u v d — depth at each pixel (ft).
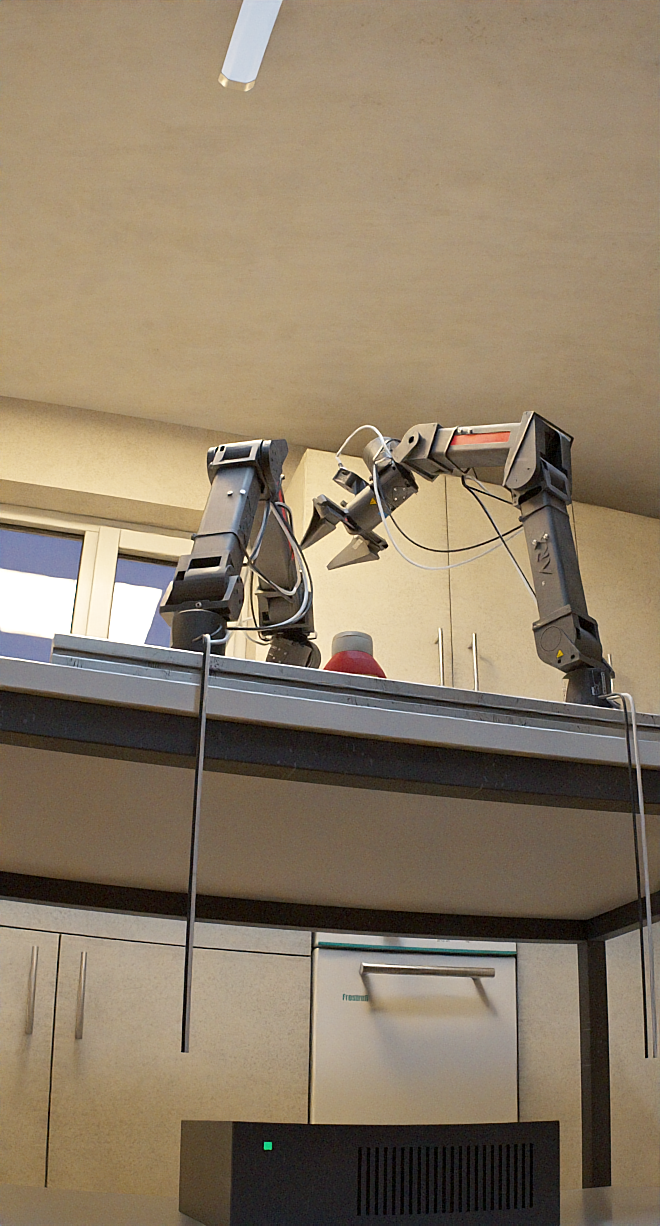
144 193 7.973
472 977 7.034
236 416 10.593
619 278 8.712
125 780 4.222
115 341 9.572
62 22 6.477
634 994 7.529
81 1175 5.944
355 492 5.773
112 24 6.521
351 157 7.657
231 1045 6.585
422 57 6.801
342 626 9.040
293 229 8.346
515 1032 7.116
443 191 7.943
